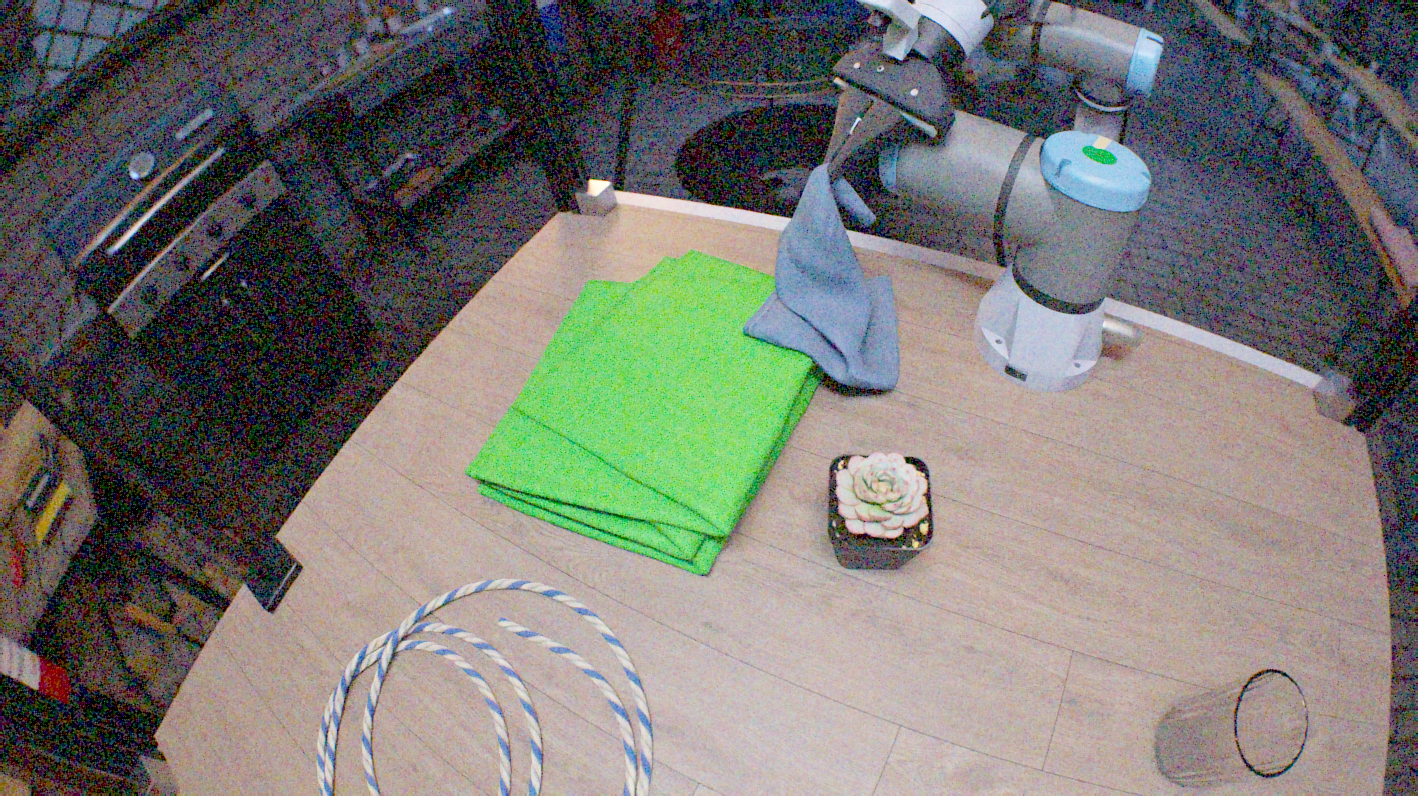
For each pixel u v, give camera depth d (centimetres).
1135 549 35.9
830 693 34.0
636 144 264.5
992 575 37.1
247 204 125.2
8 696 16.2
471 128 254.7
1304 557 31.1
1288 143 228.2
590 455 43.4
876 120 39.5
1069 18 36.5
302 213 207.9
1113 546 36.5
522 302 63.2
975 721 31.1
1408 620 73.2
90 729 23.9
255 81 163.2
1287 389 41.2
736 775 31.3
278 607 41.7
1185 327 48.6
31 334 105.0
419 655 38.3
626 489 41.0
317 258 157.9
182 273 114.1
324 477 50.8
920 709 32.3
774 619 37.7
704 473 40.1
